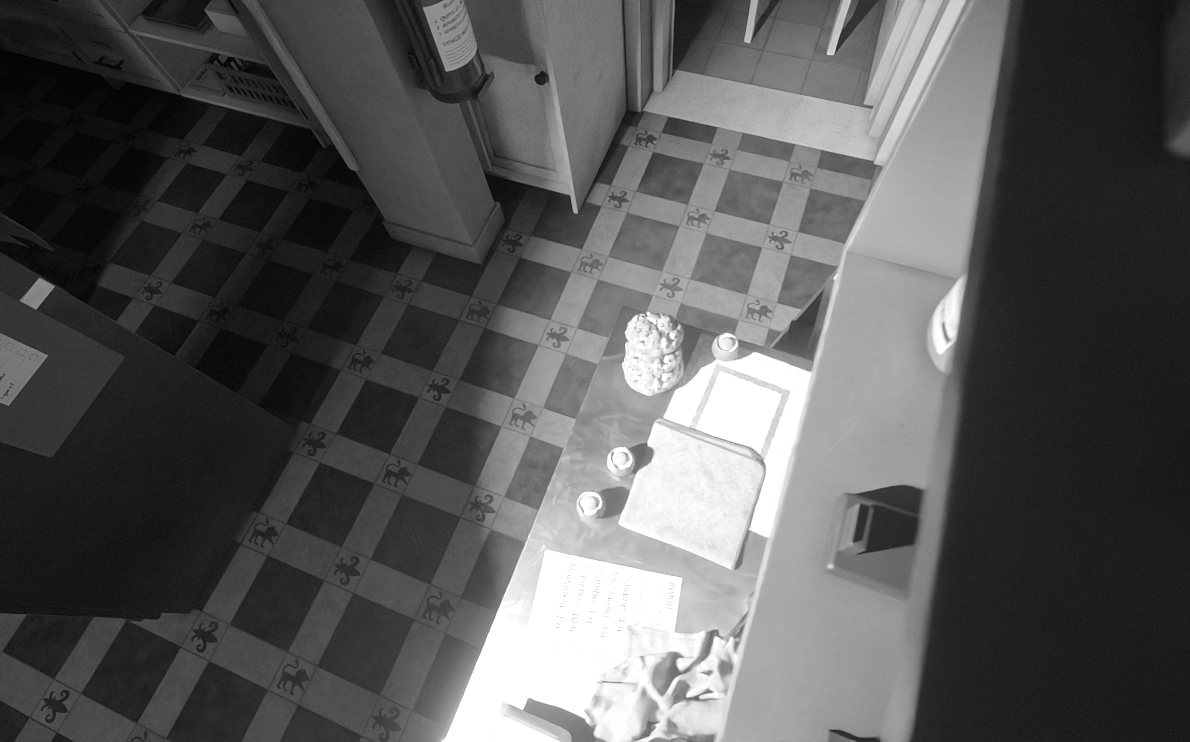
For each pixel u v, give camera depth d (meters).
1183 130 0.226
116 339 1.322
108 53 2.453
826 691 0.433
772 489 0.951
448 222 2.026
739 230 2.171
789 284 2.067
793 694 0.434
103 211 2.429
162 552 1.611
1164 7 0.269
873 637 0.445
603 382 1.050
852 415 0.514
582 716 0.847
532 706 0.857
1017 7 0.282
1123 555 0.181
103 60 2.515
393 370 2.044
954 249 0.528
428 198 1.934
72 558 1.375
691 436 0.987
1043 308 0.215
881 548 0.449
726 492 0.946
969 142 0.433
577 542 0.944
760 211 2.197
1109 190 0.232
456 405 1.976
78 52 2.515
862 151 2.273
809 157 2.281
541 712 0.853
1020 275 0.220
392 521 1.836
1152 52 0.259
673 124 2.396
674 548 0.930
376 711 1.631
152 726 1.656
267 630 1.735
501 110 1.953
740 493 0.944
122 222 2.399
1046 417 0.199
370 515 1.849
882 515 0.458
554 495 0.976
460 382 2.008
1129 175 0.234
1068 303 0.215
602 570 0.923
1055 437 0.196
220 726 1.644
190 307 2.210
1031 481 0.191
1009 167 0.240
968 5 0.356
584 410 1.032
